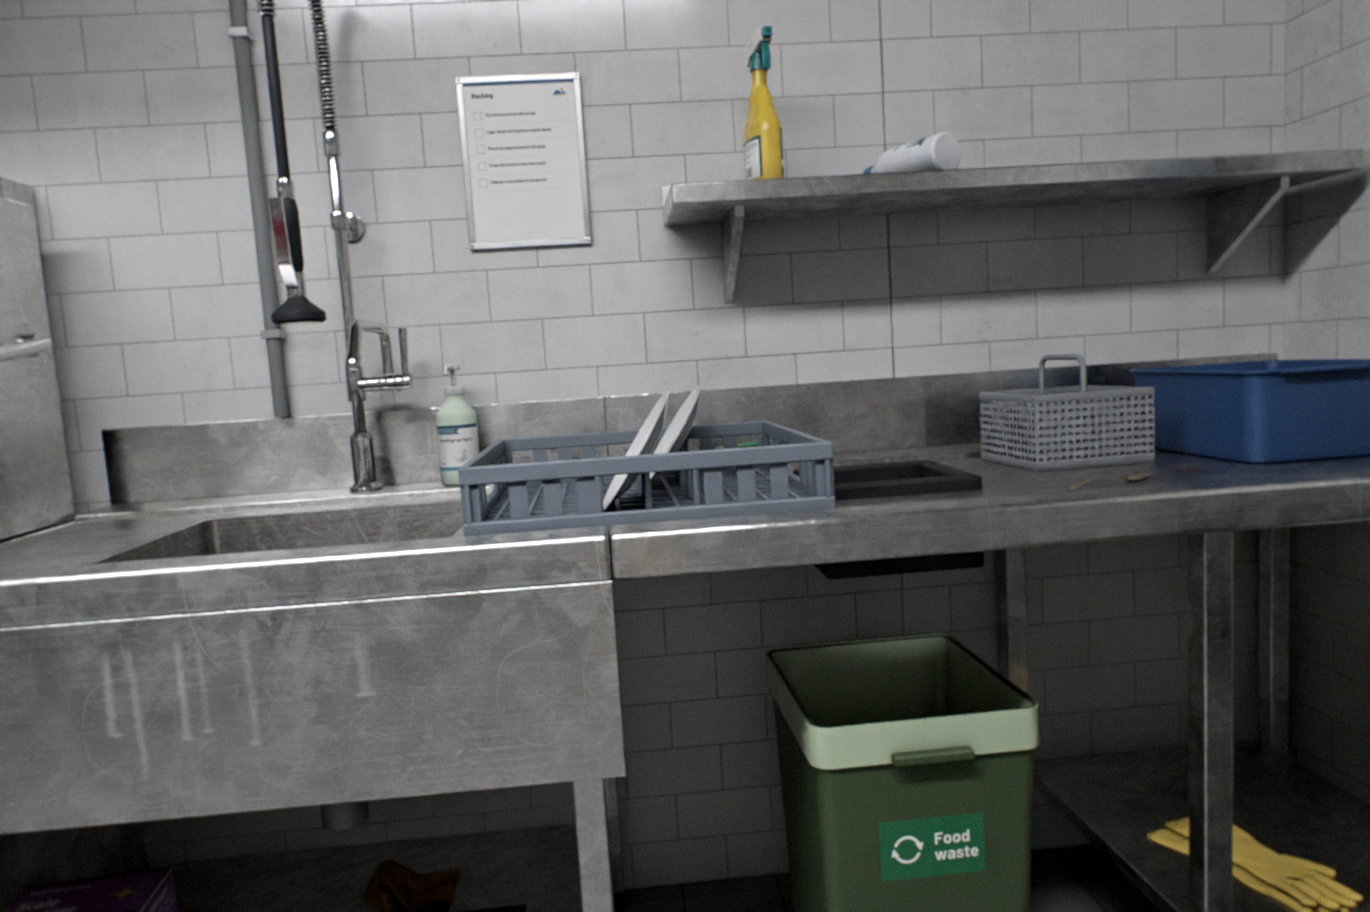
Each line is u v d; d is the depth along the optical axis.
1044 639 2.004
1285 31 1.907
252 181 1.762
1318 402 1.481
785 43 1.840
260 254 1.776
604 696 1.190
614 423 1.885
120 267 1.792
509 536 1.198
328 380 1.842
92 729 1.147
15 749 1.143
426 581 1.156
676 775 1.978
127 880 1.378
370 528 1.670
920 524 1.195
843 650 1.751
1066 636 2.007
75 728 1.146
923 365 1.923
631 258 1.861
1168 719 2.044
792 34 1.839
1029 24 1.868
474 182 1.815
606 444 1.738
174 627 1.142
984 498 1.258
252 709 1.159
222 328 1.817
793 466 1.790
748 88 1.843
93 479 1.828
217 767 1.163
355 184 1.808
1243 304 1.960
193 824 1.913
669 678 1.955
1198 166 1.661
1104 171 1.650
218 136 1.780
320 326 1.830
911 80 1.862
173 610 1.137
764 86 1.688
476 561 1.158
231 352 1.823
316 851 1.917
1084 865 1.978
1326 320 1.853
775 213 1.780
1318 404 1.481
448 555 1.154
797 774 1.554
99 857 1.718
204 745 1.159
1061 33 1.874
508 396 1.871
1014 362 1.937
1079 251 1.923
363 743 1.174
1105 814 1.747
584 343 1.871
